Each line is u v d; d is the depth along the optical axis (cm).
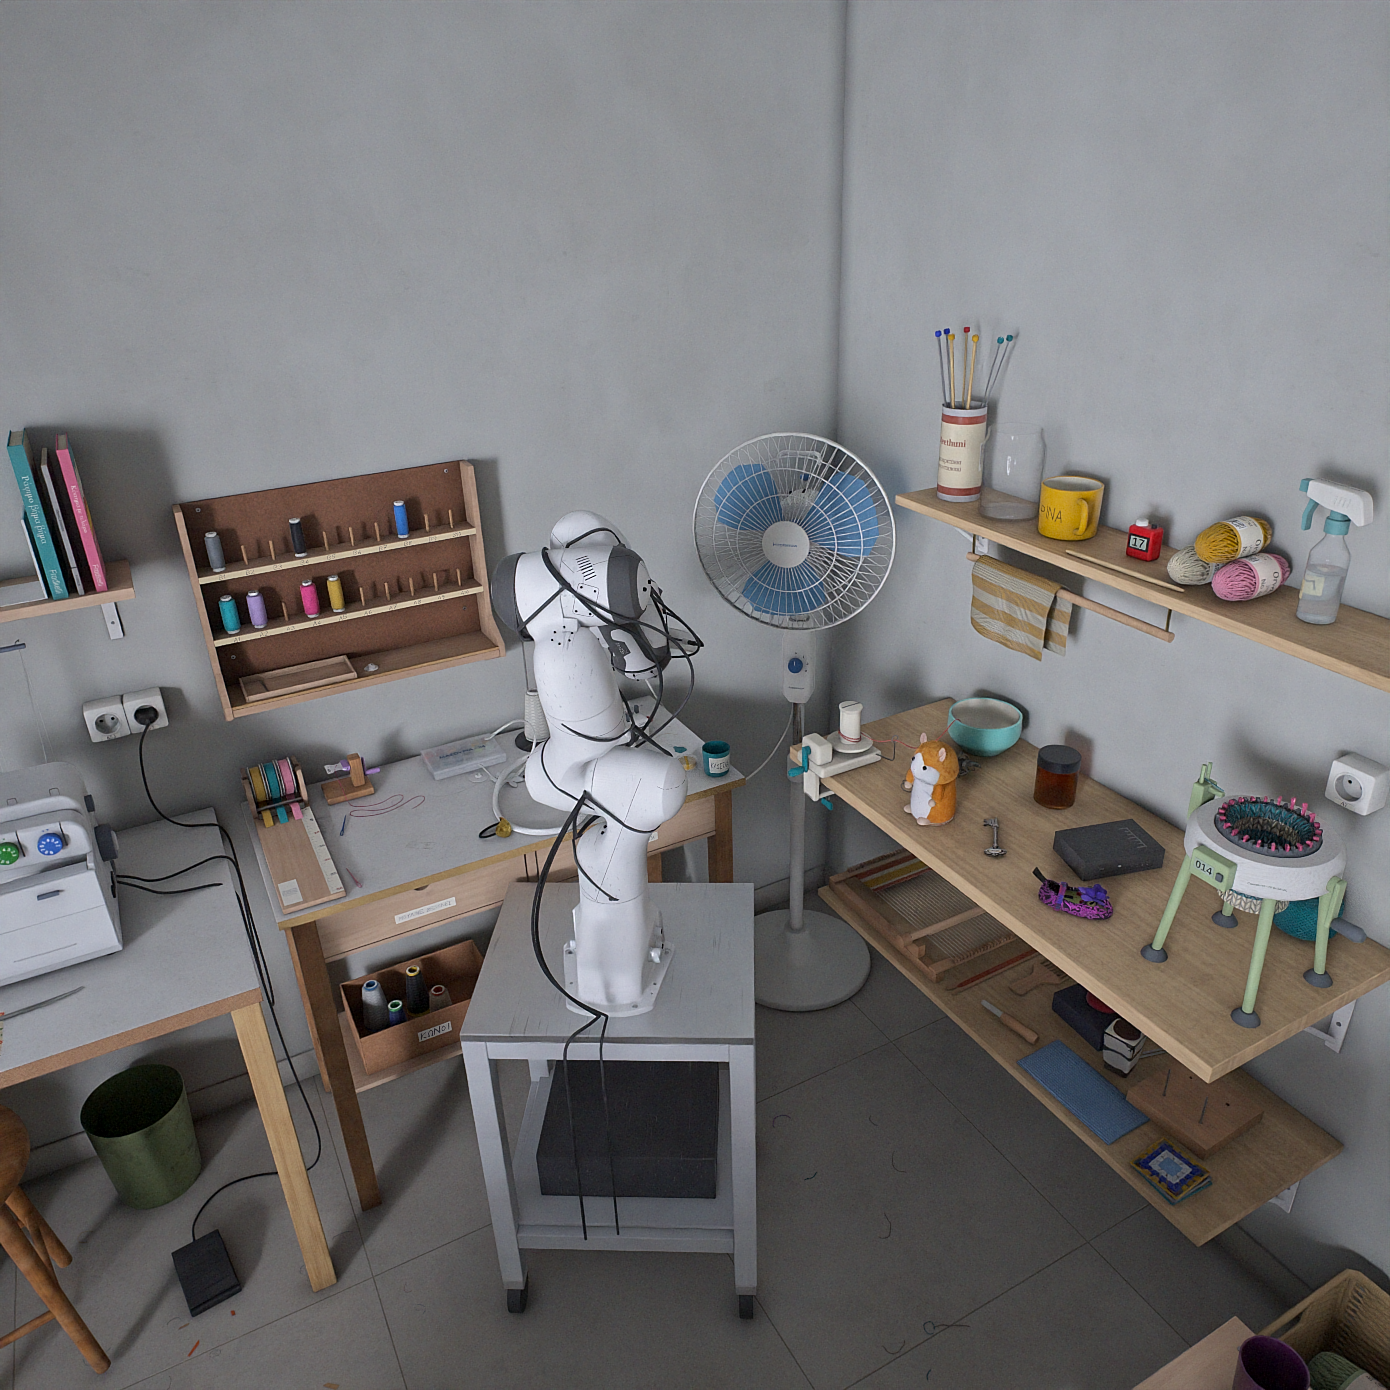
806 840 295.5
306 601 201.7
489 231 196.9
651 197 208.7
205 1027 230.1
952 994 206.9
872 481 242.3
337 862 193.9
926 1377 181.2
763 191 219.1
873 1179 217.0
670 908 190.9
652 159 206.0
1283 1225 187.5
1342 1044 168.6
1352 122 135.5
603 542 152.5
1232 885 140.8
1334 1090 171.9
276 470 195.0
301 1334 191.5
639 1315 192.9
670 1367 184.3
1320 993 150.1
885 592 247.8
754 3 204.0
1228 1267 197.0
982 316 200.4
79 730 195.5
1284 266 147.8
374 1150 227.5
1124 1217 207.1
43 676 189.3
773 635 263.4
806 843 296.0
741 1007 168.0
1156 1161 169.3
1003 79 182.8
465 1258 204.1
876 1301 193.7
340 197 183.3
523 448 215.5
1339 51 134.8
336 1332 191.7
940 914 228.7
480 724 234.3
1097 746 200.4
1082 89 169.5
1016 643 193.3
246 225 178.3
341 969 240.8
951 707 214.7
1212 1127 173.5
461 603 220.9
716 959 178.3
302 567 203.0
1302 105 140.5
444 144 187.9
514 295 203.4
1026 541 180.0
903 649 246.9
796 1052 248.7
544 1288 198.1
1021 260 188.9
